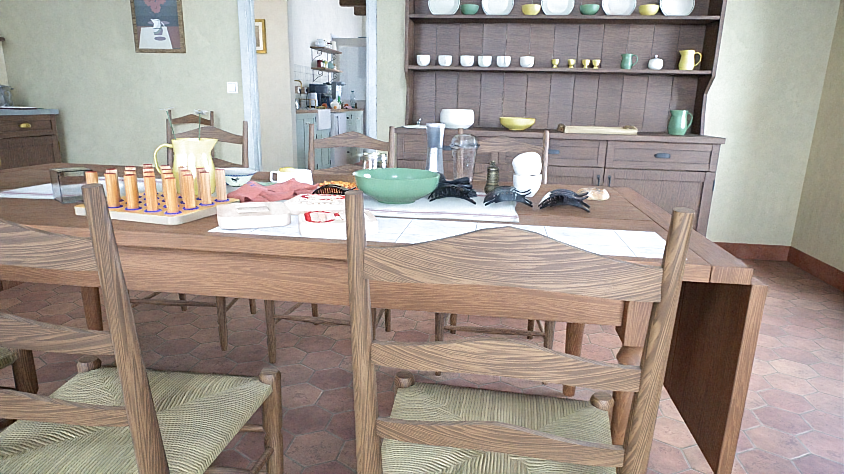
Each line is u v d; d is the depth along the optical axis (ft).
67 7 13.298
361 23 35.549
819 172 11.424
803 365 7.336
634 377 2.069
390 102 12.801
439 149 5.828
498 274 1.941
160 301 7.219
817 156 11.529
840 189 10.692
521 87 12.260
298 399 6.195
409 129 11.178
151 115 13.701
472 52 12.216
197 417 3.239
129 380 2.293
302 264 3.727
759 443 5.592
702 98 11.420
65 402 2.378
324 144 7.654
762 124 11.820
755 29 11.382
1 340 2.233
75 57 13.592
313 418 5.834
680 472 5.116
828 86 11.284
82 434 3.104
